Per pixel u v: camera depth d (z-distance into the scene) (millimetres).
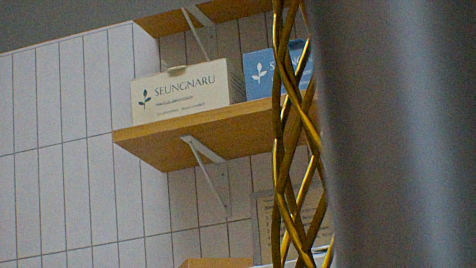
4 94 3096
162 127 2597
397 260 139
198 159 2667
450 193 137
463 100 140
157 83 2667
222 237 2762
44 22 956
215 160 2784
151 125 2608
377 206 143
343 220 149
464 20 143
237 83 2656
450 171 138
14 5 923
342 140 151
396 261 139
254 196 2745
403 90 144
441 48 142
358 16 150
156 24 2894
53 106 3029
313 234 1181
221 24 2916
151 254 2816
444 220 137
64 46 3067
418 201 139
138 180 2882
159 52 2959
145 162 2776
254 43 2868
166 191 2846
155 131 2600
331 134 154
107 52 3014
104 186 2912
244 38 2882
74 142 2977
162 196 2847
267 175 2763
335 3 155
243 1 2812
